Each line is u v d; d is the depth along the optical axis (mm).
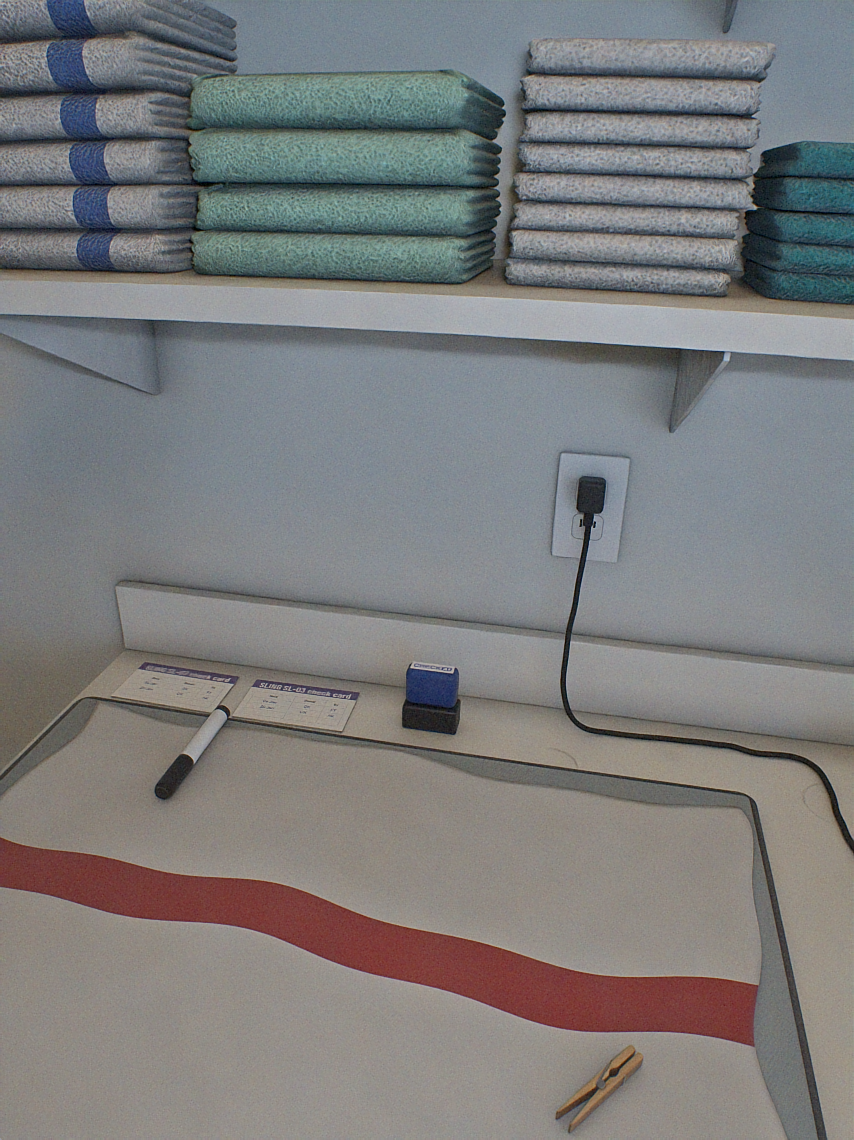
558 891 669
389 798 768
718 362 520
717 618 864
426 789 781
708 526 825
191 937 619
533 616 909
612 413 797
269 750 829
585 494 807
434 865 693
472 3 675
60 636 1068
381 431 855
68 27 528
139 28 526
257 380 860
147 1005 565
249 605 957
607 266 529
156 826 727
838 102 650
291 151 521
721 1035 551
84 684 1094
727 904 657
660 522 833
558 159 508
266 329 834
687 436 791
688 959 609
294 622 953
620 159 501
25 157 566
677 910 652
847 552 805
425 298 493
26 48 531
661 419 790
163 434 910
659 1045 545
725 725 892
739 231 707
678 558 845
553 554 865
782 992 583
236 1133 486
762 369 751
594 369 783
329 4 697
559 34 672
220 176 543
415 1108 504
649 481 818
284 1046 540
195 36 592
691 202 504
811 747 869
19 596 1054
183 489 934
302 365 843
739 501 807
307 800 763
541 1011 568
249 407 875
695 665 869
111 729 852
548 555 875
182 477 928
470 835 726
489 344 794
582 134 498
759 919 644
